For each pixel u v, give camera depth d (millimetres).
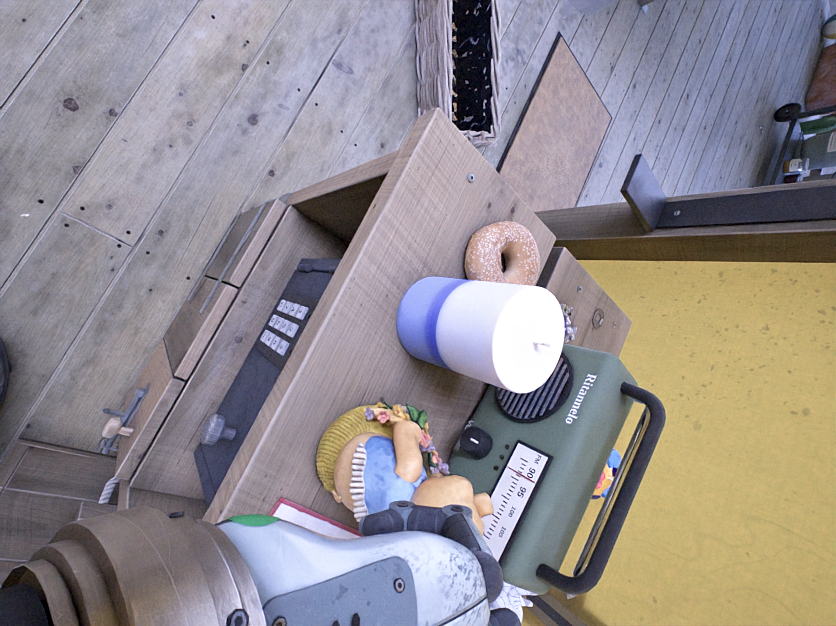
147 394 667
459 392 387
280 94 977
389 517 166
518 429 345
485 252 351
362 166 454
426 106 1160
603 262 736
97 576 66
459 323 270
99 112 791
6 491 611
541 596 558
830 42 3454
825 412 439
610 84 1735
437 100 1108
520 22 1392
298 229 652
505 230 365
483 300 264
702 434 511
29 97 733
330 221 628
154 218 869
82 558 68
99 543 69
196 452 594
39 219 762
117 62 796
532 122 1475
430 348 302
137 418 632
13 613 61
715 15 2198
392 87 1146
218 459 512
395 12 1121
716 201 522
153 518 78
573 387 333
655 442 293
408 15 1145
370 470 258
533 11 1420
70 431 831
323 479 295
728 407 504
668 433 539
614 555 521
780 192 471
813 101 3223
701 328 567
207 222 924
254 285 624
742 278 558
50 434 813
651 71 1906
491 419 370
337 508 326
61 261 788
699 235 523
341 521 330
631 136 1882
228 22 895
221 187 931
